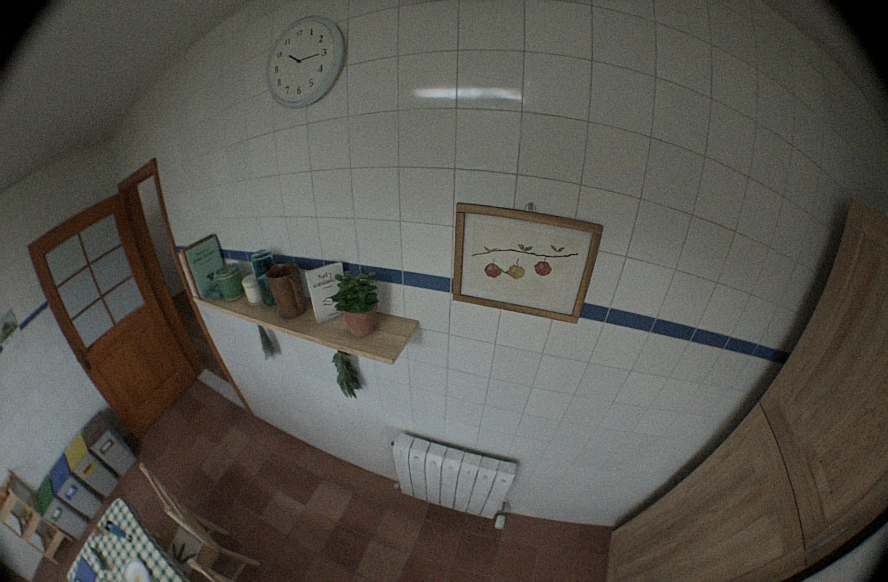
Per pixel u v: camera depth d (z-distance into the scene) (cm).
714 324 60.0
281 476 169.6
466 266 77.3
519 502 145.6
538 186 60.9
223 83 63.8
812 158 22.3
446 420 118.9
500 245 71.0
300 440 197.3
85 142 71.0
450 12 42.1
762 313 51.0
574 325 76.9
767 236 41.4
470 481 118.4
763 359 56.4
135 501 113.1
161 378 191.4
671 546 69.3
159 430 175.9
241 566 99.1
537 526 147.5
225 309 97.6
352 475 177.9
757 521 34.4
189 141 81.8
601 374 82.4
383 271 87.8
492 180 63.6
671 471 96.3
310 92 59.2
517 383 95.2
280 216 88.8
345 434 160.4
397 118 61.2
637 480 106.0
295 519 144.9
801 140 22.4
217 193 92.4
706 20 20.7
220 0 34.2
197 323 318.0
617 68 39.2
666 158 46.0
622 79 40.3
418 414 122.8
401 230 78.4
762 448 45.7
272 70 56.7
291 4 44.5
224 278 96.1
